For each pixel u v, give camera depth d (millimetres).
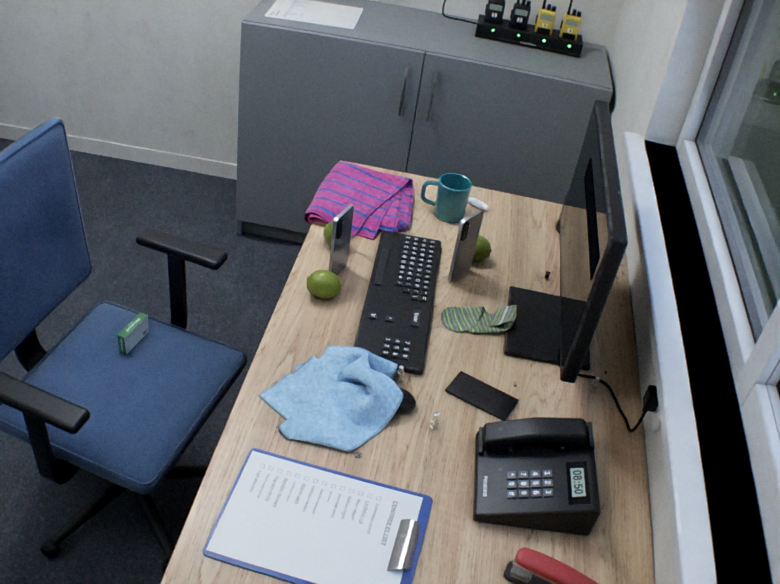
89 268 1937
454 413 1493
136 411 1735
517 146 2634
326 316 1657
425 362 1589
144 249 2937
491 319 1704
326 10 2676
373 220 1902
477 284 1802
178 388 1811
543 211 2074
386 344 1586
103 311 1991
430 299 1715
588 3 2684
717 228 1625
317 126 2711
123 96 3215
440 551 1257
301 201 2910
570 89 2479
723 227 1621
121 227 3023
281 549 1219
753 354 1220
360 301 1707
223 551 1201
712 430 1239
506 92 2524
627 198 2082
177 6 2935
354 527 1268
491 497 1319
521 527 1310
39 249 1724
